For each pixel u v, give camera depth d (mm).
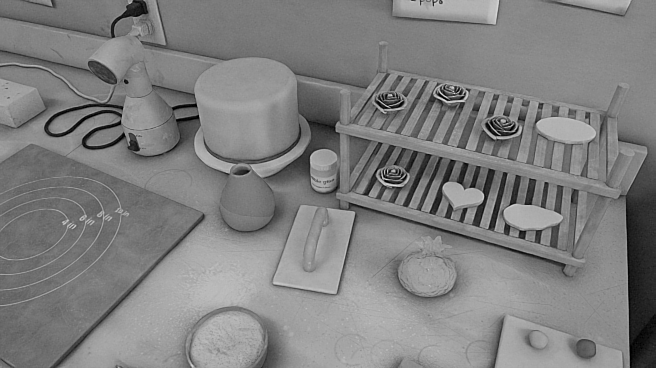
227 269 648
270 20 832
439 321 582
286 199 751
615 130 606
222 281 633
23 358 545
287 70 753
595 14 620
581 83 681
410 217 676
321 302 607
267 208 687
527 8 650
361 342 564
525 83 716
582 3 614
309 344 563
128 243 675
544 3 637
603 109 691
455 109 650
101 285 621
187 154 844
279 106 706
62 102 987
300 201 747
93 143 875
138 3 904
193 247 681
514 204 673
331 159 731
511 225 648
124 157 841
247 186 663
